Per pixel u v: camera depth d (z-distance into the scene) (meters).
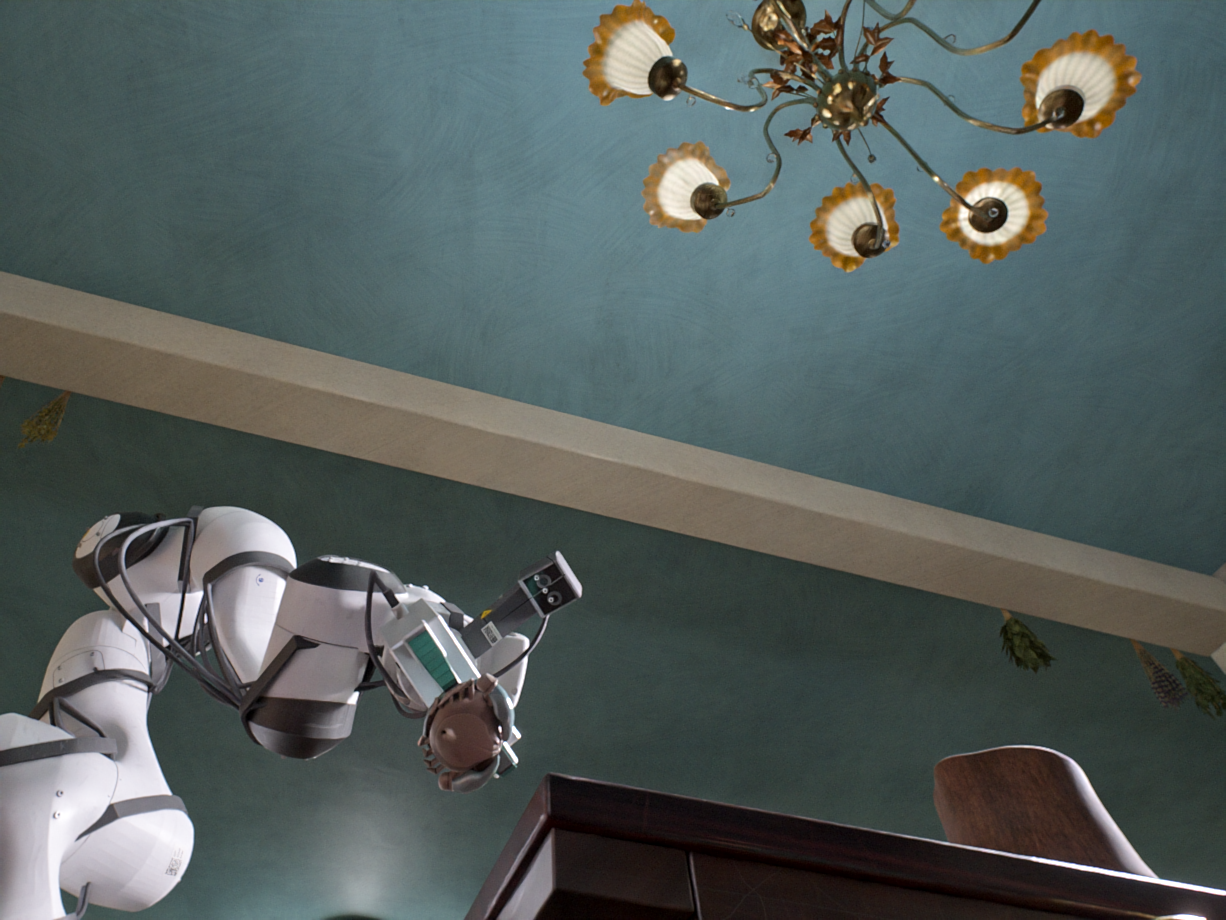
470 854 3.857
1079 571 2.559
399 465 2.319
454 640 0.656
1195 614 2.644
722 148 1.977
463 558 2.762
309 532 2.699
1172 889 0.386
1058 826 0.573
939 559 2.513
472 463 2.313
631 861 0.327
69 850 0.769
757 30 1.814
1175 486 2.563
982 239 1.498
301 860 3.899
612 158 1.993
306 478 2.569
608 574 2.800
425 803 3.613
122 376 2.156
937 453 2.496
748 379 2.350
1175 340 2.268
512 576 2.809
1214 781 3.475
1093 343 2.275
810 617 2.916
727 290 2.191
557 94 1.909
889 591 2.838
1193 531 2.670
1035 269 2.150
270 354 2.225
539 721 3.271
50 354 2.119
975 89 1.896
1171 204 2.048
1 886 0.705
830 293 2.194
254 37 1.843
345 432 2.255
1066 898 0.365
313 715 0.769
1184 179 2.012
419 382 2.323
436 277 2.175
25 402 2.412
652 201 1.584
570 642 3.000
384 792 3.566
